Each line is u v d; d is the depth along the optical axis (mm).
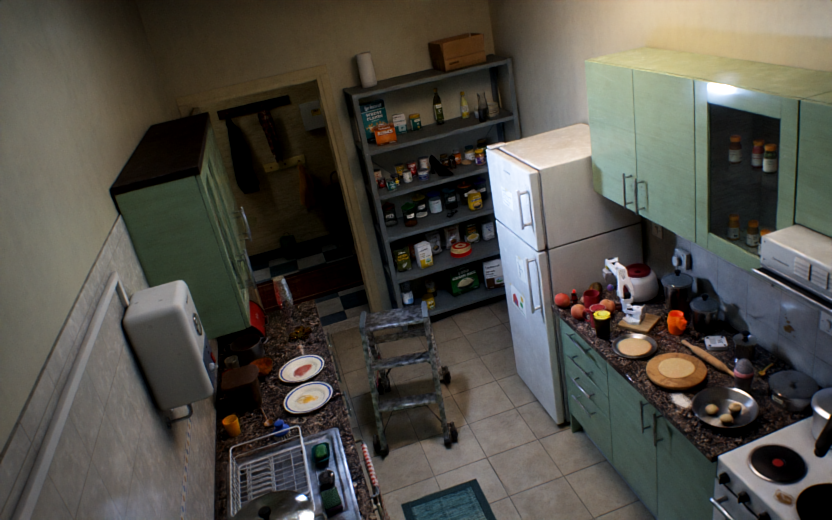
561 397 3763
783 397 2406
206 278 2487
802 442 2256
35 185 1576
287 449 2778
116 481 1542
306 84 6625
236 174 6642
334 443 2752
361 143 4539
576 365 3336
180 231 2397
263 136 6691
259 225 7011
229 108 6490
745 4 2365
